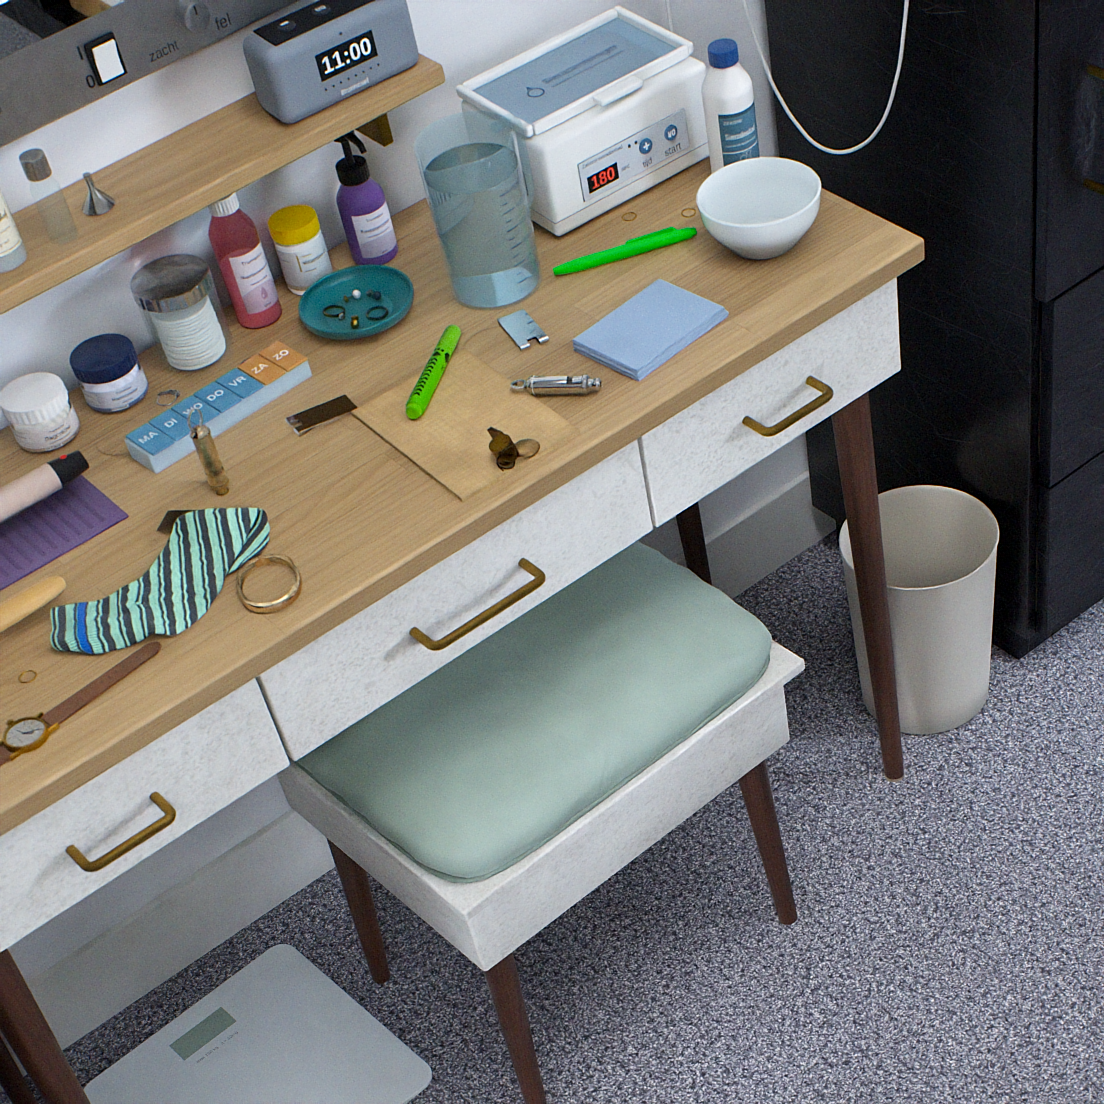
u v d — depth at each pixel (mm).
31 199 1764
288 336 1886
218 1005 2334
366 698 1736
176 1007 2371
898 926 2318
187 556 1691
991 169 2039
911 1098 2168
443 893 1869
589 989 2314
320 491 1732
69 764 1554
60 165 1764
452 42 1955
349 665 1701
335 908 2440
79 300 1847
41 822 1578
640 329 1803
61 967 2277
